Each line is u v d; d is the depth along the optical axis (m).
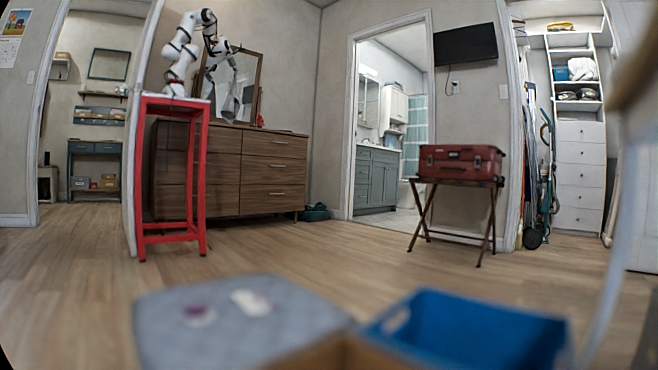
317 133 3.123
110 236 1.394
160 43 1.803
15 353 0.196
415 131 4.476
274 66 2.712
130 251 1.161
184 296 0.538
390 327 0.821
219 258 1.383
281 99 2.823
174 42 1.263
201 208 1.355
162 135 1.562
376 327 0.448
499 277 1.221
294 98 2.947
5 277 0.433
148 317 0.415
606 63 1.825
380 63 4.088
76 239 1.163
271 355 0.396
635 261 0.894
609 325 0.542
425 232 1.967
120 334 0.536
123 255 1.141
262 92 2.558
